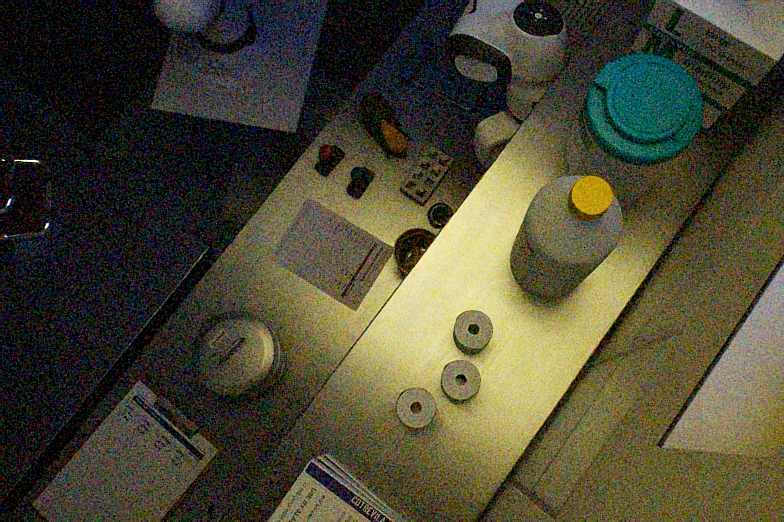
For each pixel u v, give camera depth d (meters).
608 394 0.614
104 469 1.430
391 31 2.602
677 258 0.767
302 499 0.753
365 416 0.827
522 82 1.119
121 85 2.605
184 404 1.455
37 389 1.476
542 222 0.664
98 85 2.609
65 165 1.580
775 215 0.496
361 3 2.632
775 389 0.399
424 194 1.524
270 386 1.423
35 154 1.589
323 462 0.779
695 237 0.751
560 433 0.707
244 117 1.690
